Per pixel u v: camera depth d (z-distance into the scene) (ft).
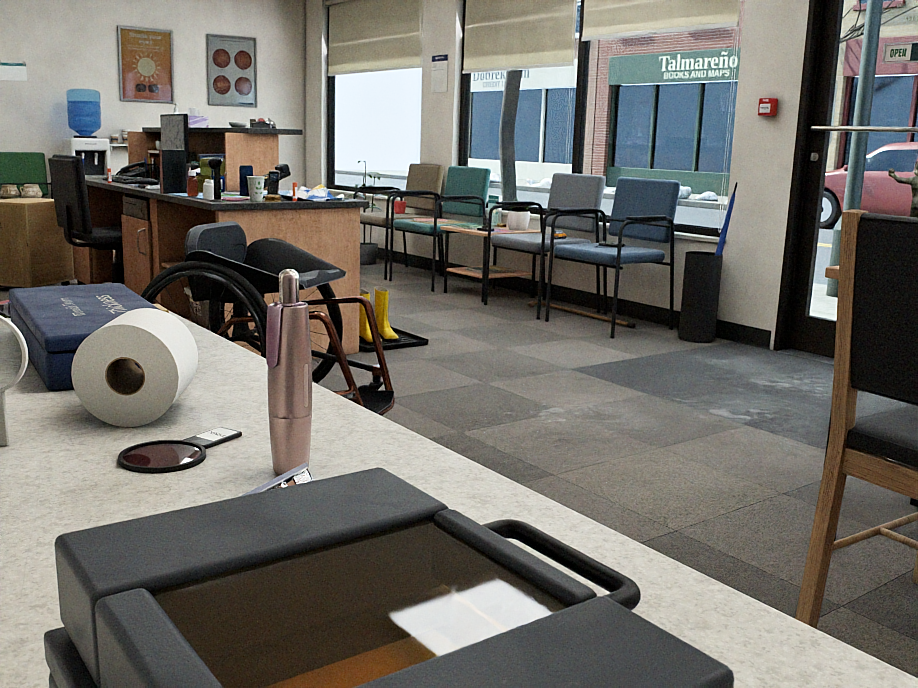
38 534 1.448
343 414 2.148
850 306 5.716
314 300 11.117
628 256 16.147
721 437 10.712
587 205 18.360
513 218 19.684
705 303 15.831
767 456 10.084
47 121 24.325
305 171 29.194
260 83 27.723
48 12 23.798
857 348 5.746
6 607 1.220
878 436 5.816
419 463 1.837
